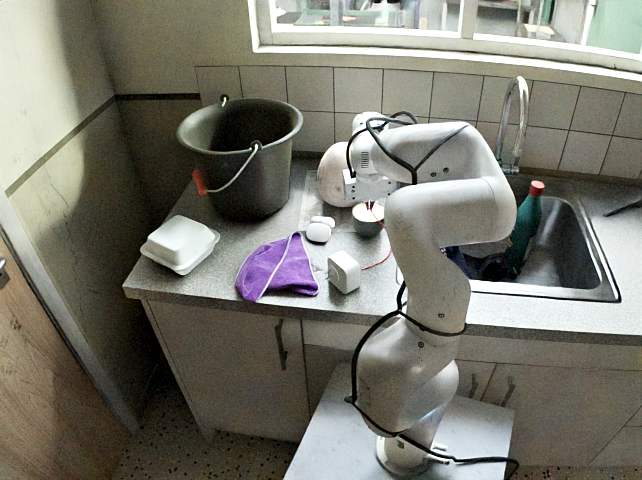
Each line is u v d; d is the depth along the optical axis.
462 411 0.964
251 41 1.244
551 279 1.244
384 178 1.028
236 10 1.191
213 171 1.106
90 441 1.418
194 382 1.367
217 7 1.192
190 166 1.568
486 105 1.245
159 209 1.724
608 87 1.134
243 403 1.399
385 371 0.588
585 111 1.191
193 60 1.308
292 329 1.104
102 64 1.336
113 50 1.319
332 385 1.033
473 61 1.174
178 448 1.656
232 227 1.202
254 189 1.141
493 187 0.558
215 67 1.309
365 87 1.277
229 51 1.274
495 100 1.230
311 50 1.253
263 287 1.011
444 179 0.647
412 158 0.616
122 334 1.606
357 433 0.940
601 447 1.275
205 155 1.073
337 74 1.266
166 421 1.745
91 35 1.257
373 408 0.647
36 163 1.109
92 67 1.289
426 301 0.565
